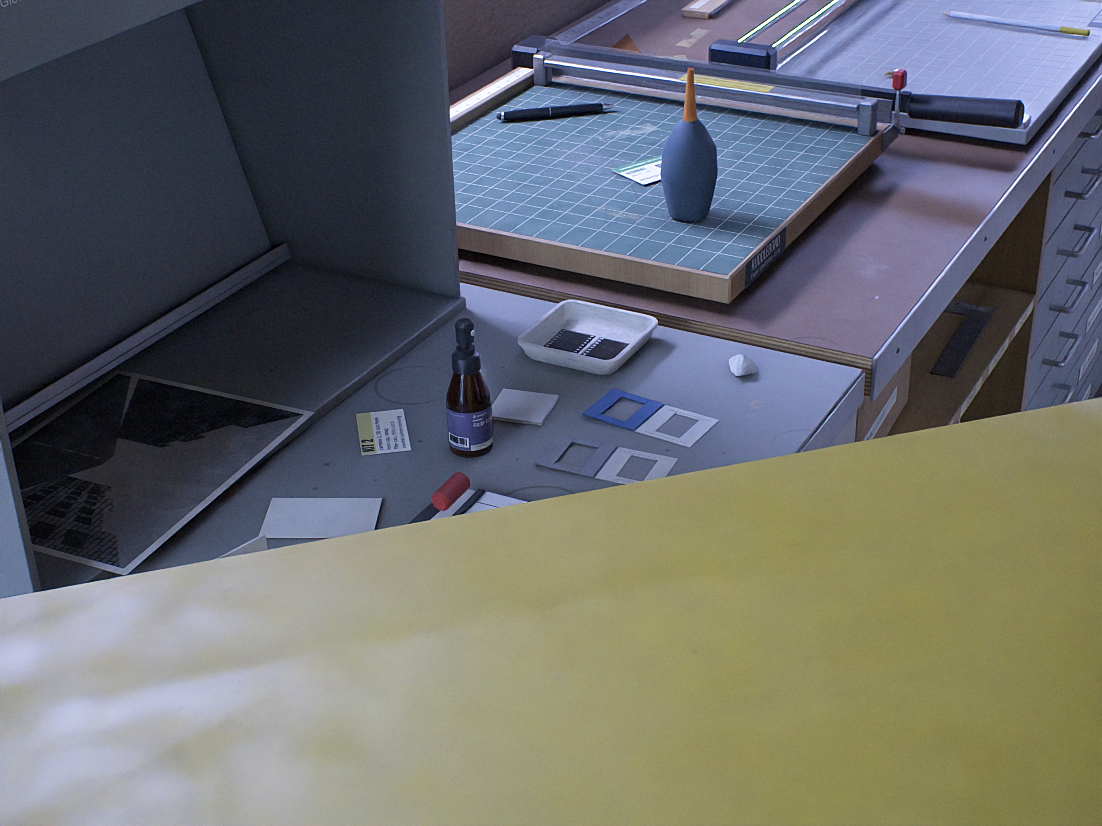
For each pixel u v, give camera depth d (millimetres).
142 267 1512
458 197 1716
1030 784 412
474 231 1651
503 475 1317
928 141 1932
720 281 1538
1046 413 569
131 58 1513
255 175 1627
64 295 1437
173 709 453
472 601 489
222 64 1584
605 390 1433
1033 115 1918
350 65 1510
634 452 1340
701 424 1376
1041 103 1952
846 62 2104
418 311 1550
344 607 489
